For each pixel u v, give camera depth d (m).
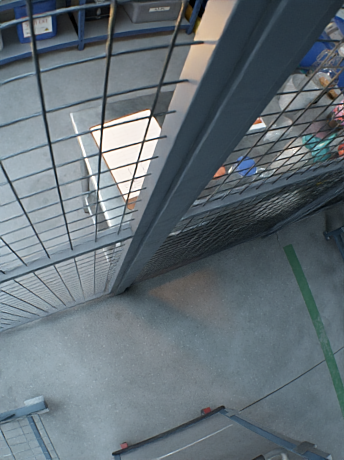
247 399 1.836
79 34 2.083
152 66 2.315
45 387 1.671
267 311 1.992
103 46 2.298
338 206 2.292
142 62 2.311
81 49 2.242
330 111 1.329
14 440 1.558
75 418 1.655
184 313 1.905
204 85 0.278
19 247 1.836
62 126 2.067
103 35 2.184
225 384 1.839
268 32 0.212
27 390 1.649
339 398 1.927
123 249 0.906
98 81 2.202
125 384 1.751
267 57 0.245
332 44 1.542
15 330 1.720
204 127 0.355
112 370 1.759
